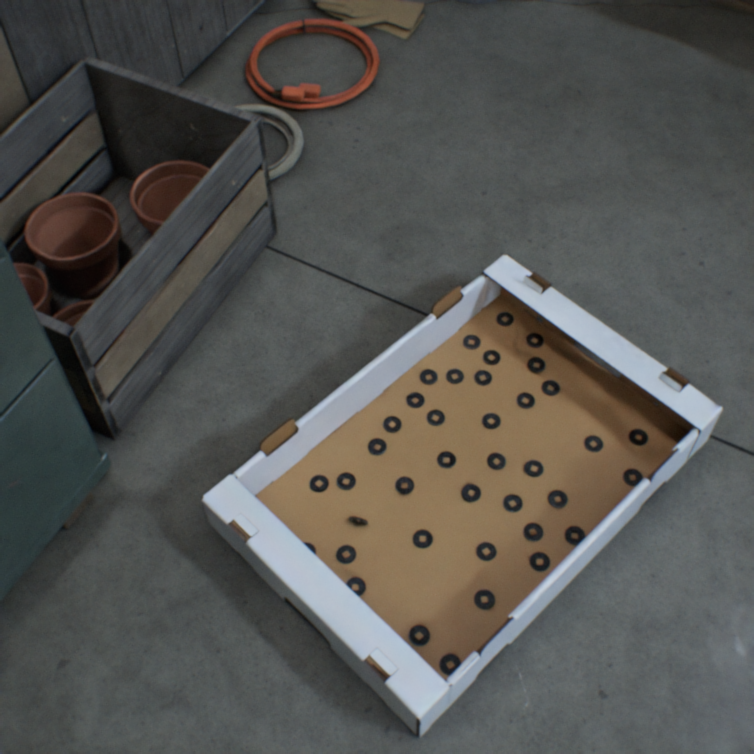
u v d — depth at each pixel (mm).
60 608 1302
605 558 1336
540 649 1265
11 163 1490
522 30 1989
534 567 1324
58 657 1264
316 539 1352
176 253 1402
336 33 1978
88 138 1633
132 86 1542
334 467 1416
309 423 1376
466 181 1747
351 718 1218
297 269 1633
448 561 1331
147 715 1222
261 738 1205
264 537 1261
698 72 1910
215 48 1928
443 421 1455
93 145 1652
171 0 1748
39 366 1071
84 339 1274
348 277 1623
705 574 1321
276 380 1507
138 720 1218
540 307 1472
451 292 1469
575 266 1632
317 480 1402
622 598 1303
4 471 1092
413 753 1193
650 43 1962
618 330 1556
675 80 1897
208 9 1855
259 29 1998
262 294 1604
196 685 1242
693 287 1604
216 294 1562
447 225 1687
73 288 1558
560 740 1200
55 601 1308
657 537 1353
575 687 1237
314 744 1200
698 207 1706
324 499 1386
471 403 1476
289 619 1291
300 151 1762
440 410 1469
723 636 1273
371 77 1879
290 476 1408
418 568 1326
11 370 1031
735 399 1480
